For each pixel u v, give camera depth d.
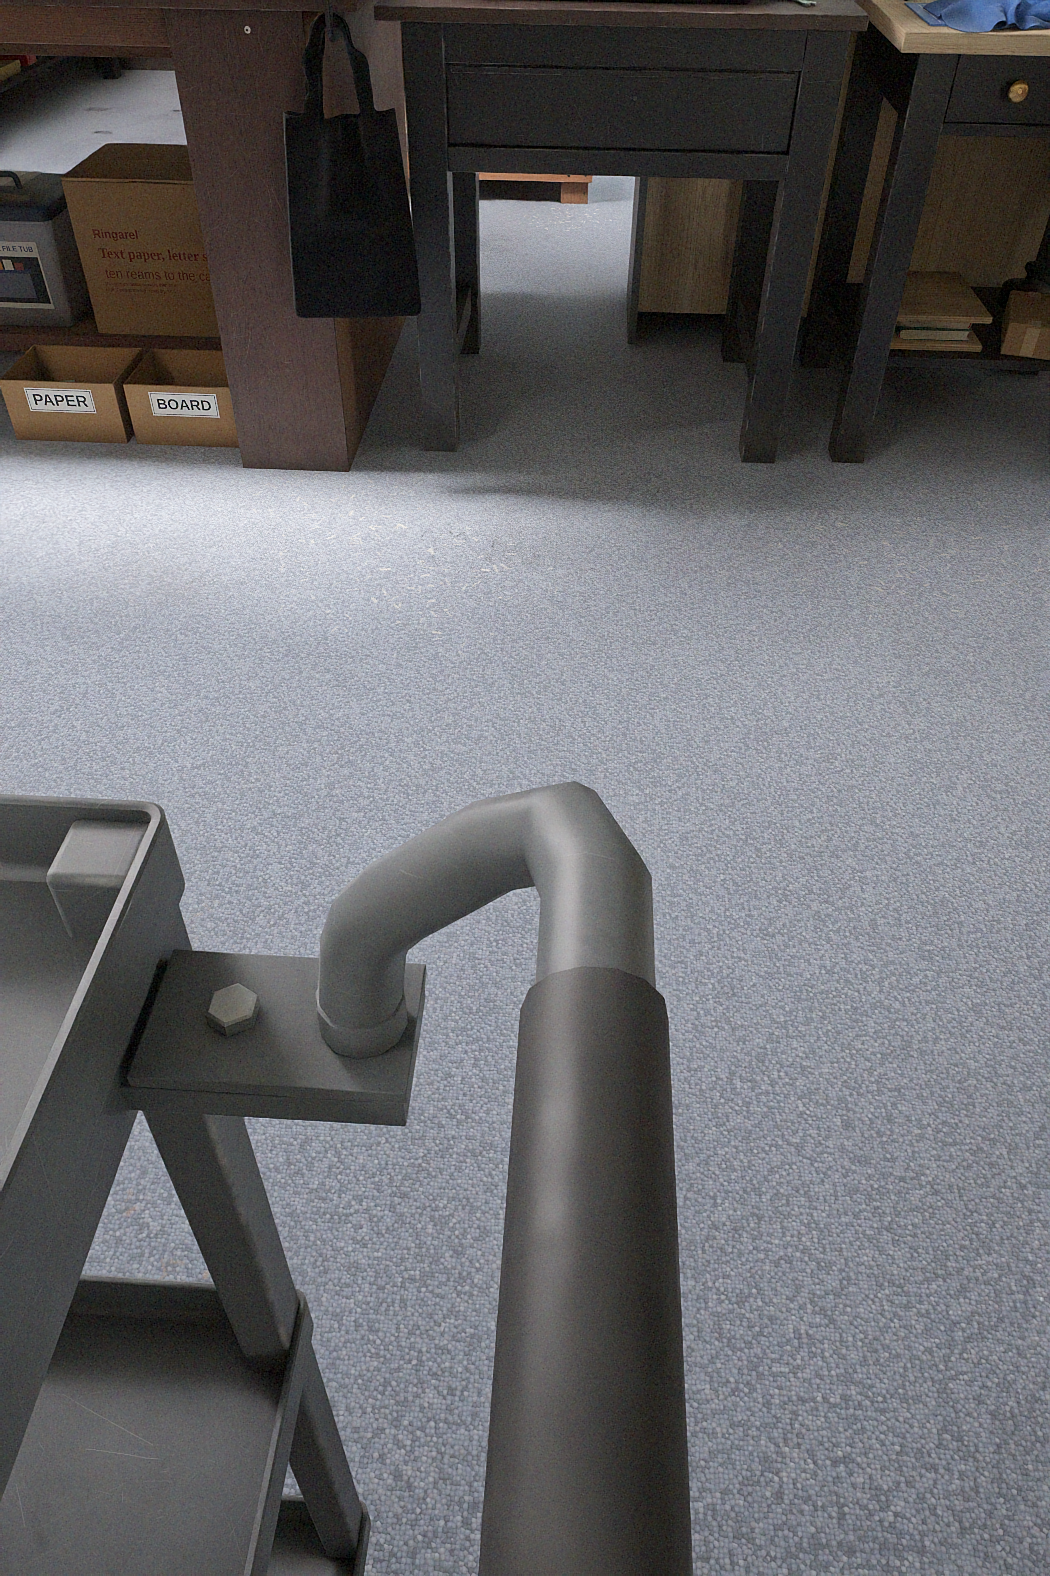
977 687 1.755
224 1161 0.407
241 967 0.326
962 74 1.841
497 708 1.705
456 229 2.528
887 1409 0.983
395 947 0.272
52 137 4.232
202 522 2.112
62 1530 0.497
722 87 1.870
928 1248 1.090
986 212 2.527
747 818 1.532
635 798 1.560
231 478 2.242
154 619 1.874
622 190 3.773
